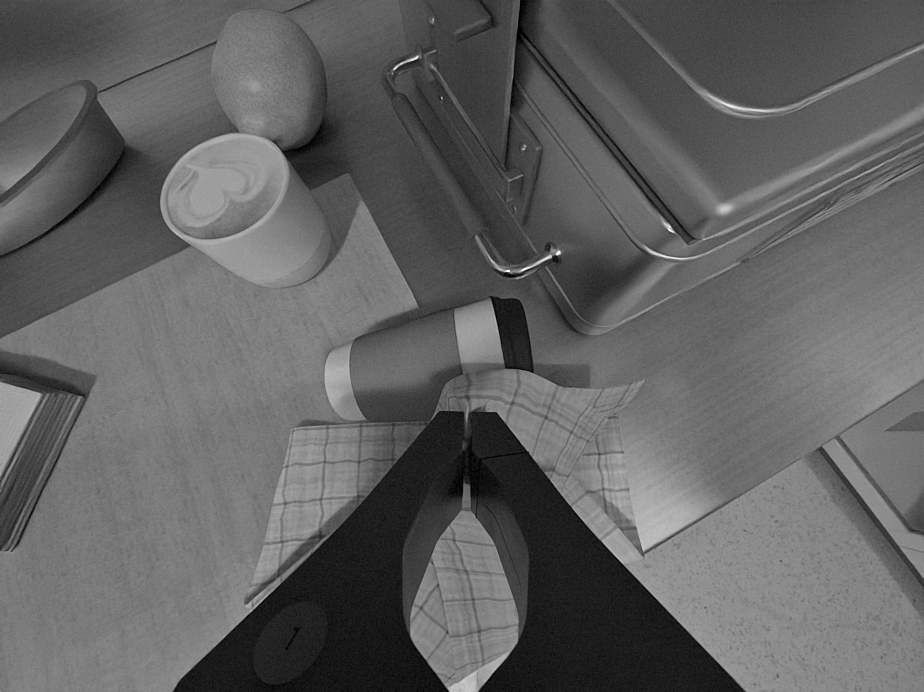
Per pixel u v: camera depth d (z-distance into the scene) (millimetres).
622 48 102
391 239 239
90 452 210
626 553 165
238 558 189
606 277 148
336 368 164
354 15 302
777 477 992
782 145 90
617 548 166
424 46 217
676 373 203
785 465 187
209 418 211
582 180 132
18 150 243
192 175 180
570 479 187
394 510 75
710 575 936
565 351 211
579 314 191
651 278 132
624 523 182
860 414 191
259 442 205
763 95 95
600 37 104
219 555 190
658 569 948
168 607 184
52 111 244
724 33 102
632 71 100
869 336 203
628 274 136
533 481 84
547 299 220
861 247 218
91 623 184
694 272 148
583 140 121
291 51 209
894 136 93
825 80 95
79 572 191
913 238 218
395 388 155
